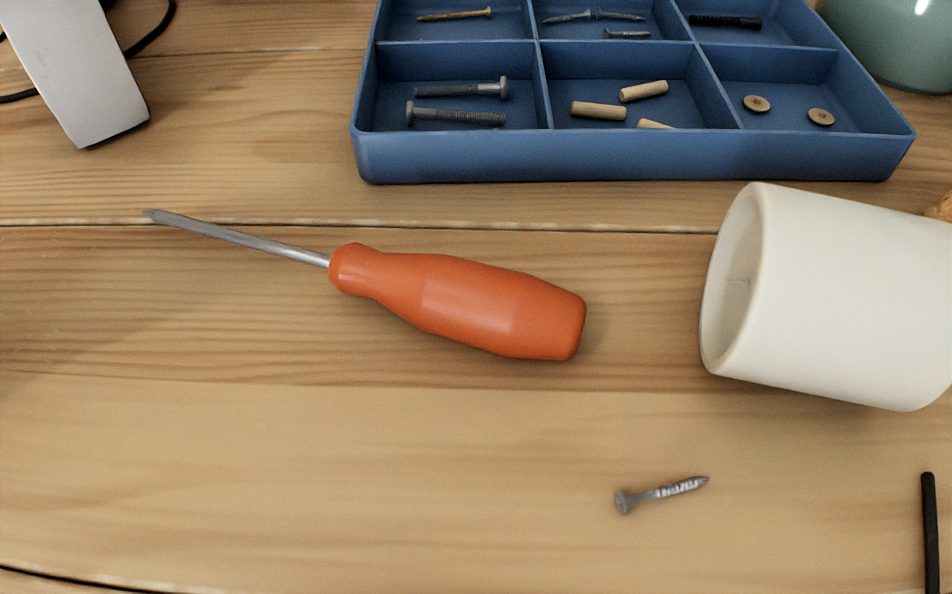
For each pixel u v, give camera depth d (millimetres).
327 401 204
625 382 209
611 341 220
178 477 185
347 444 194
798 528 175
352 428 197
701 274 241
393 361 214
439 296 201
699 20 368
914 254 156
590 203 268
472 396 205
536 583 167
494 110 309
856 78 298
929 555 162
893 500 180
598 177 273
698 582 166
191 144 297
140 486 183
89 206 268
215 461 189
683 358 215
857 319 157
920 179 284
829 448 192
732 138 255
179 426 197
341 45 359
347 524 177
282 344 219
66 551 168
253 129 304
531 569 169
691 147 259
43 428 194
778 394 206
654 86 311
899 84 333
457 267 203
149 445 192
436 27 367
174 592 164
